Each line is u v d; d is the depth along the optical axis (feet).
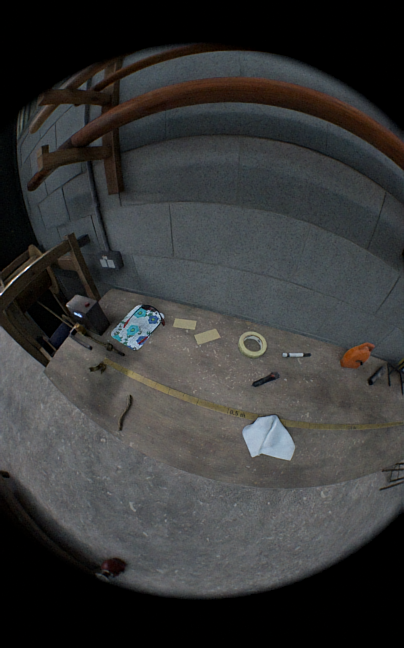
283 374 1.680
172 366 1.777
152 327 2.148
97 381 1.585
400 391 1.079
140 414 1.388
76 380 1.553
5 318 0.982
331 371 1.635
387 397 1.130
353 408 1.225
